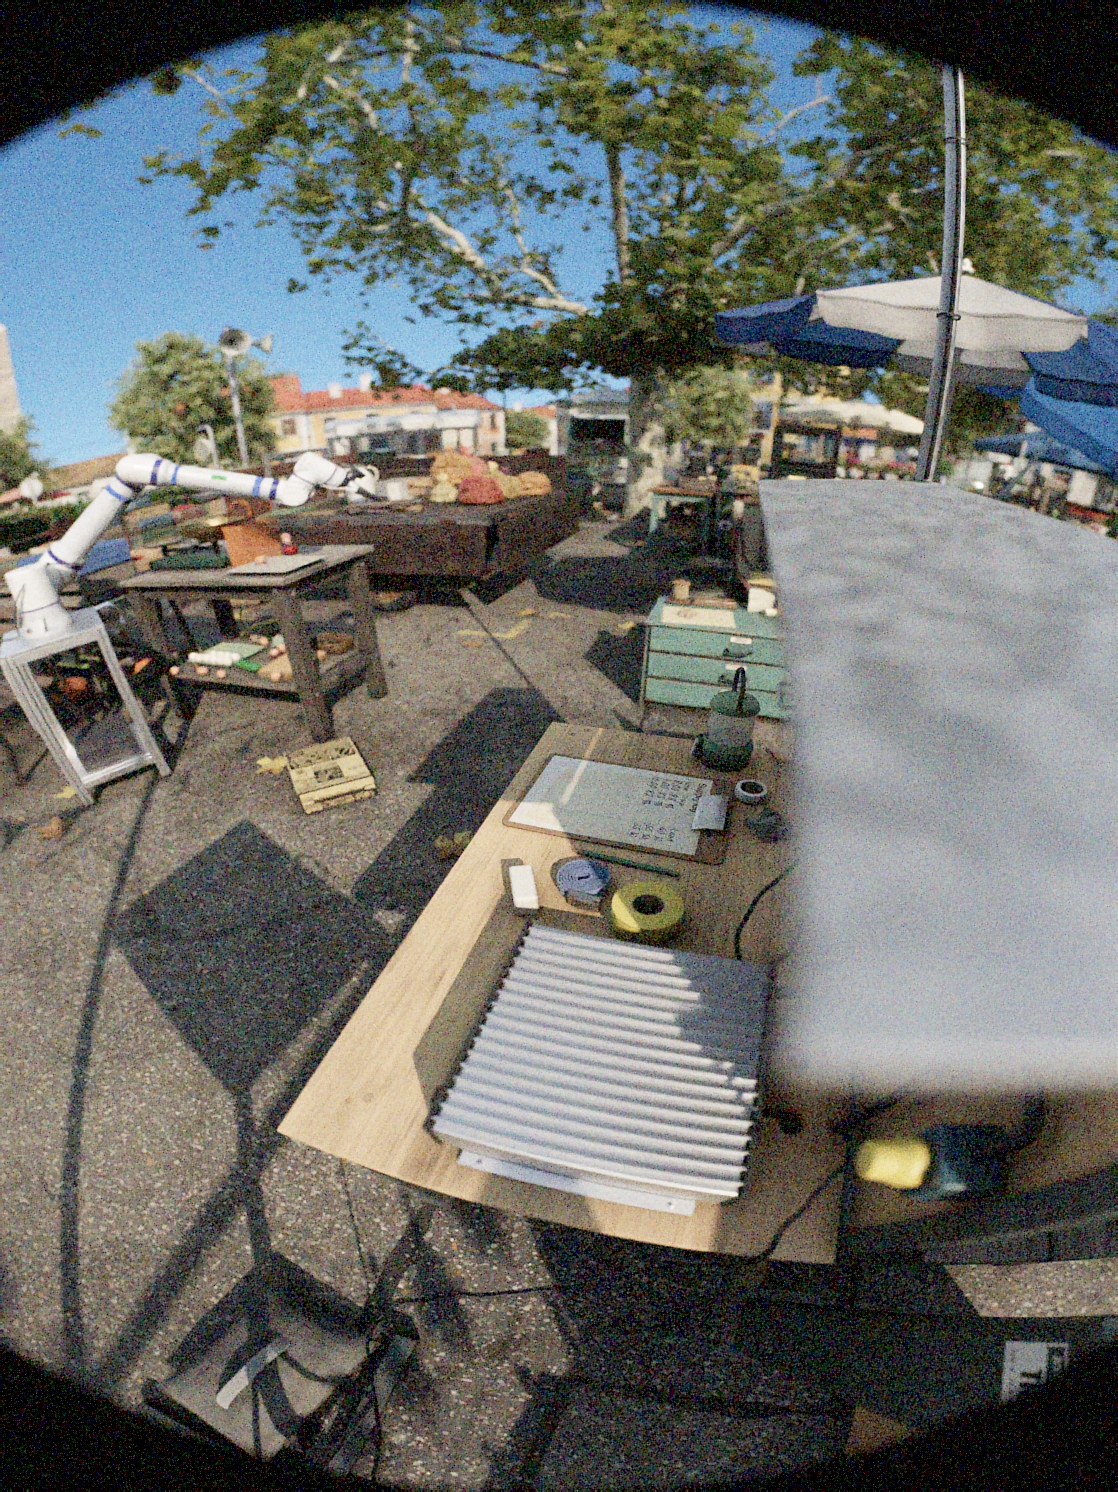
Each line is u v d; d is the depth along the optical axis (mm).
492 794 2084
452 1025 567
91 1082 1009
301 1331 557
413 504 3798
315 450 4071
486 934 683
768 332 1501
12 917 1436
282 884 1665
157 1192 804
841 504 453
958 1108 298
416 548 3328
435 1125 403
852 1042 56
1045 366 1753
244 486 1710
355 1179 902
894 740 110
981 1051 50
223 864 1730
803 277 6520
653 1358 578
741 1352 544
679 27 3547
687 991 521
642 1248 784
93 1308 538
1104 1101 178
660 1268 562
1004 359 1886
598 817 877
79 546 1706
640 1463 386
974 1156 228
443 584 4561
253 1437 356
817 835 89
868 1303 624
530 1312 669
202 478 1640
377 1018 571
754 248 6646
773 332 1467
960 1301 584
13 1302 490
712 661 2395
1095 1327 139
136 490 1683
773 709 2455
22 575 1523
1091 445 2009
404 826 1923
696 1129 393
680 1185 353
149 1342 507
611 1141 391
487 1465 385
